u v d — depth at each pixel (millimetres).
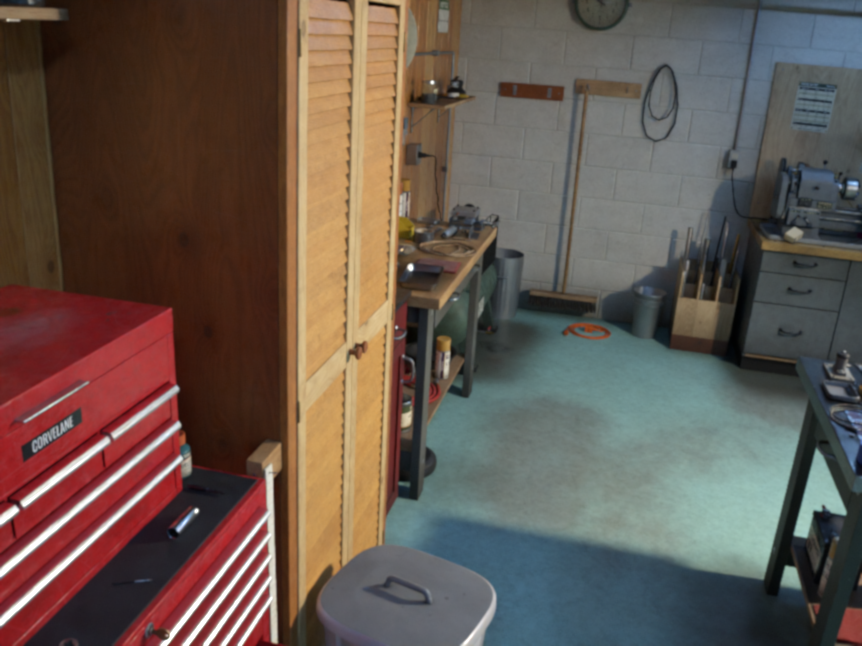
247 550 1537
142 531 1405
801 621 2659
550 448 3703
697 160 4967
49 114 1580
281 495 1742
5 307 1362
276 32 1418
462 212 4656
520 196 5307
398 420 2941
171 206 1580
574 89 5008
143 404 1348
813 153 4776
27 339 1238
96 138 1572
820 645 2119
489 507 3214
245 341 1638
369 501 2412
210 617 1373
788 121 4753
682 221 5108
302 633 1941
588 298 5312
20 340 1232
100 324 1315
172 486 1497
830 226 4460
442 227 3857
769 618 2667
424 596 1908
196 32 1453
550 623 2593
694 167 4985
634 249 5238
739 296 5061
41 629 1163
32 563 1128
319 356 1811
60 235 1665
